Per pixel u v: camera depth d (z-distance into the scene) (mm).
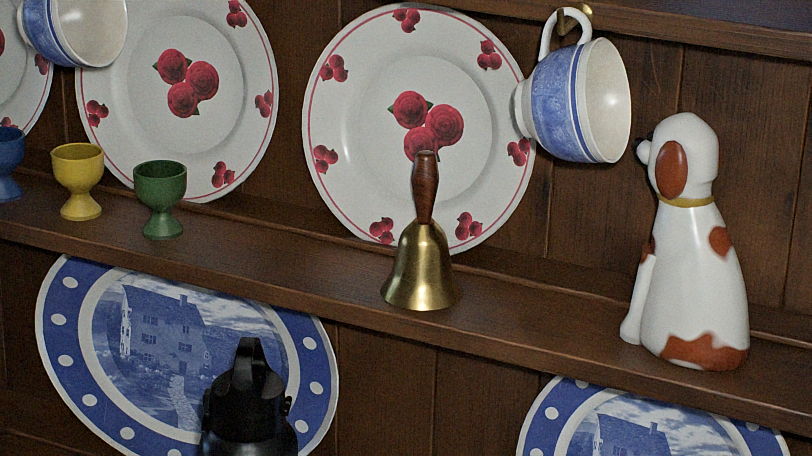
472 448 1479
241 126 1427
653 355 1202
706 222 1156
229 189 1435
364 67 1365
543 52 1086
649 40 1258
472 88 1335
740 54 1229
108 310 1602
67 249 1392
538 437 1402
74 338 1612
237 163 1430
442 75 1345
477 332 1231
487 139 1336
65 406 1703
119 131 1485
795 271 1272
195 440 1570
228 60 1434
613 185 1318
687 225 1157
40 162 1552
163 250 1362
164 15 1453
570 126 1055
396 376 1490
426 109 1356
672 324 1175
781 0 1106
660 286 1178
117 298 1596
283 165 1463
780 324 1258
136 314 1590
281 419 1219
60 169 1397
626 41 1267
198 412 1577
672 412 1361
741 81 1236
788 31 1035
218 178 1442
